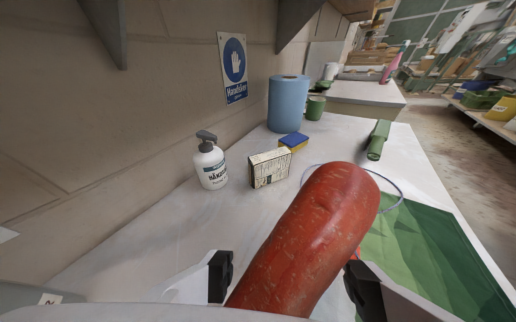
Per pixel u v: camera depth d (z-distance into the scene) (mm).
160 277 237
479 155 1940
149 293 63
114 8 173
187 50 321
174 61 305
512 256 1100
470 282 240
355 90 1149
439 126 2571
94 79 225
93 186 260
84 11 204
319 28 1078
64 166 228
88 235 279
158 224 303
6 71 180
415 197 354
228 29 397
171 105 325
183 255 258
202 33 339
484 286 238
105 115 244
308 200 78
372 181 76
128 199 312
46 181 221
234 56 437
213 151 329
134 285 231
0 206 203
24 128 196
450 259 260
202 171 329
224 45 395
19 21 179
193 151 417
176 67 311
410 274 241
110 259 259
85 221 268
